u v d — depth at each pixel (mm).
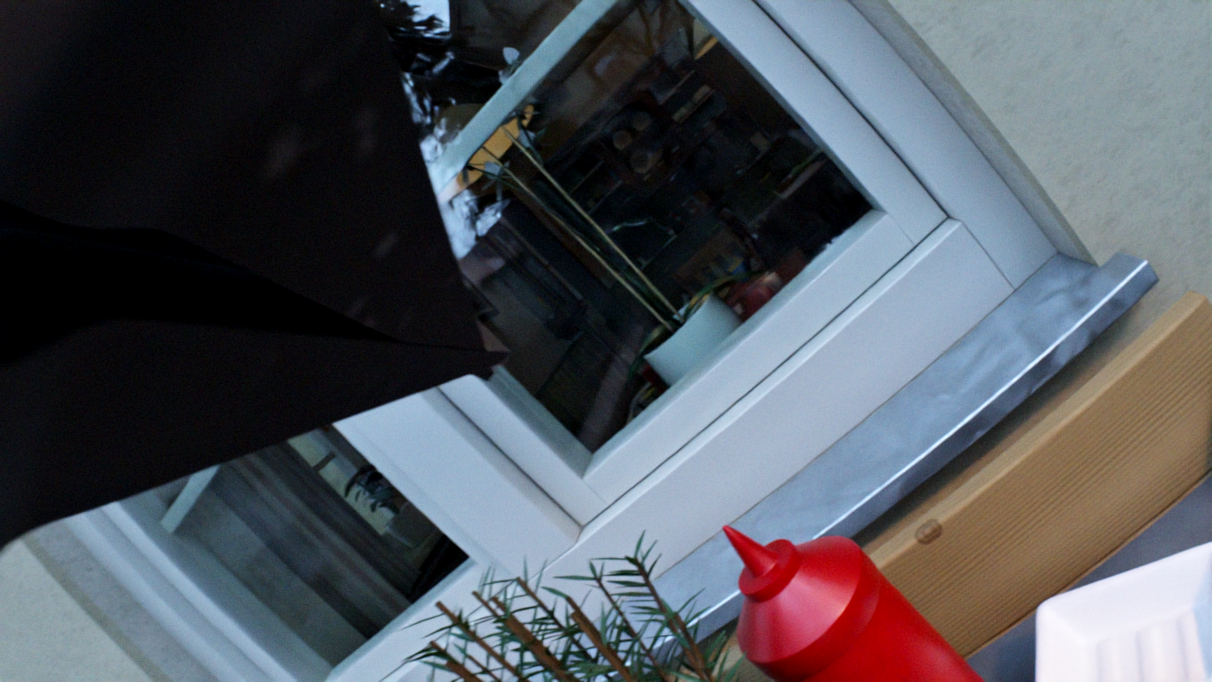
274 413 56
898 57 495
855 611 293
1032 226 513
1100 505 378
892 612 304
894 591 318
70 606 739
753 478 611
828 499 527
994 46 420
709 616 532
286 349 53
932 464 469
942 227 546
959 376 507
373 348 63
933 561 405
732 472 613
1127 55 403
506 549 673
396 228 55
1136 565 361
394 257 57
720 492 620
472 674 248
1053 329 445
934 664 305
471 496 661
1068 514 383
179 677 779
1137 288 411
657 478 632
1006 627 411
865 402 576
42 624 767
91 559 791
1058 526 386
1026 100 426
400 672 766
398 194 52
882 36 493
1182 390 350
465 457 650
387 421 653
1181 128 409
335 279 53
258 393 53
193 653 813
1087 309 427
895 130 511
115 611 770
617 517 643
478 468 651
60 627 759
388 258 56
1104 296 420
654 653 551
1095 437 367
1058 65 415
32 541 736
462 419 666
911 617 313
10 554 737
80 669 779
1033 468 378
